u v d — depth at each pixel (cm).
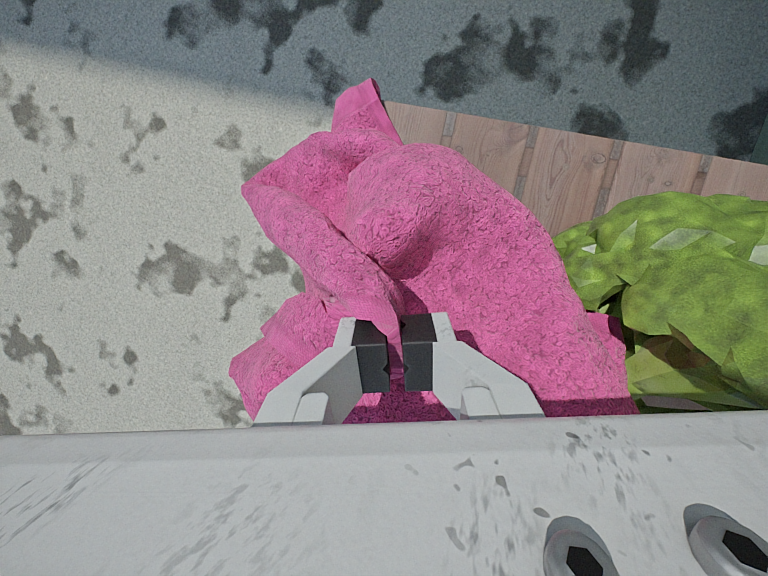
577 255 12.5
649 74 89.8
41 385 121.2
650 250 10.2
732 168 18.9
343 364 7.4
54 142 108.2
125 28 101.1
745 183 19.0
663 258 9.9
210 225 107.0
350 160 17.3
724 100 88.9
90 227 111.0
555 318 11.1
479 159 20.1
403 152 12.8
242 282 108.6
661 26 88.0
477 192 12.0
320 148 17.8
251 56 98.8
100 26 101.7
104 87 104.2
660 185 19.4
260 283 108.1
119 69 103.0
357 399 8.3
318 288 11.9
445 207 11.1
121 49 102.1
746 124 89.2
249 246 106.7
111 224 110.2
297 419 5.6
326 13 95.2
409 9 93.1
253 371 12.1
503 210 12.3
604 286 11.7
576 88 91.9
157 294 112.0
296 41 97.0
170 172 105.9
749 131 89.4
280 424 5.5
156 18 99.9
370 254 10.5
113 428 120.8
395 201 10.6
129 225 109.6
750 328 7.6
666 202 10.6
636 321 9.8
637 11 88.0
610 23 89.0
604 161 19.5
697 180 19.2
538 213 20.2
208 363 113.7
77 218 111.0
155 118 104.0
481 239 12.5
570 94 92.2
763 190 18.9
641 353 11.8
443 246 12.1
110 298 113.9
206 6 98.1
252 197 16.8
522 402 5.6
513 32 91.4
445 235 11.8
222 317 110.9
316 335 9.9
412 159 12.3
